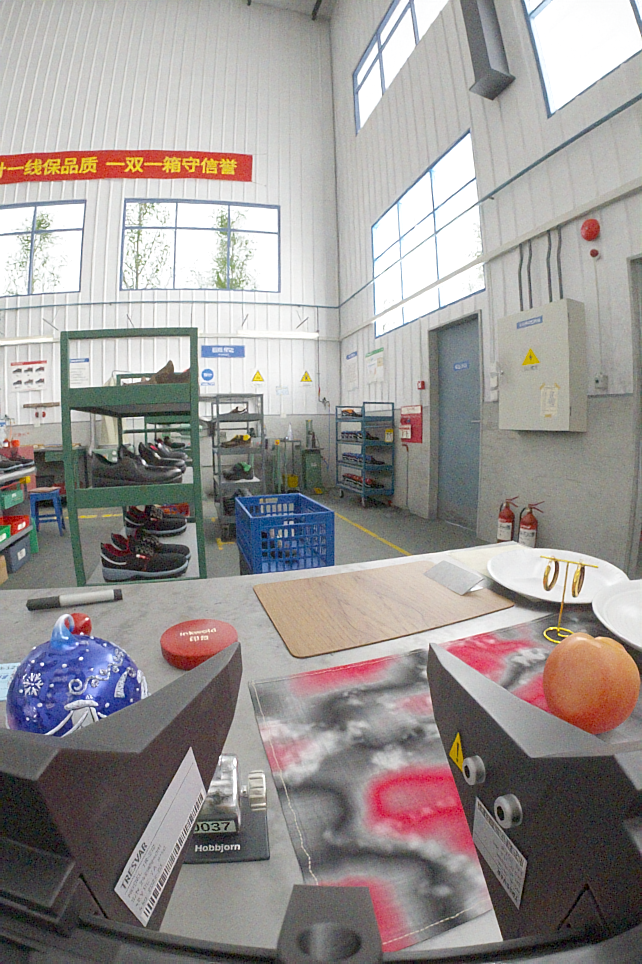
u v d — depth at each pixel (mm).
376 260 5326
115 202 5455
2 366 5326
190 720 81
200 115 5558
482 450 3516
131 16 4862
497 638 433
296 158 6133
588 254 2219
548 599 488
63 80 4800
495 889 61
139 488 1197
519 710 73
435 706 102
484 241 3167
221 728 97
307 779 251
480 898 153
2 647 398
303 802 230
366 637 454
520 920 51
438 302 4032
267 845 194
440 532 3884
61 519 3887
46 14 4409
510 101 2517
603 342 2232
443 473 4313
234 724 311
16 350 5345
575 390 2351
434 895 159
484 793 71
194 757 82
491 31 2316
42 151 4958
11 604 516
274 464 6504
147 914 56
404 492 4964
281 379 6566
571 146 2123
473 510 3838
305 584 625
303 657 417
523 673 359
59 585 2526
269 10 5498
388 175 4640
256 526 1853
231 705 104
